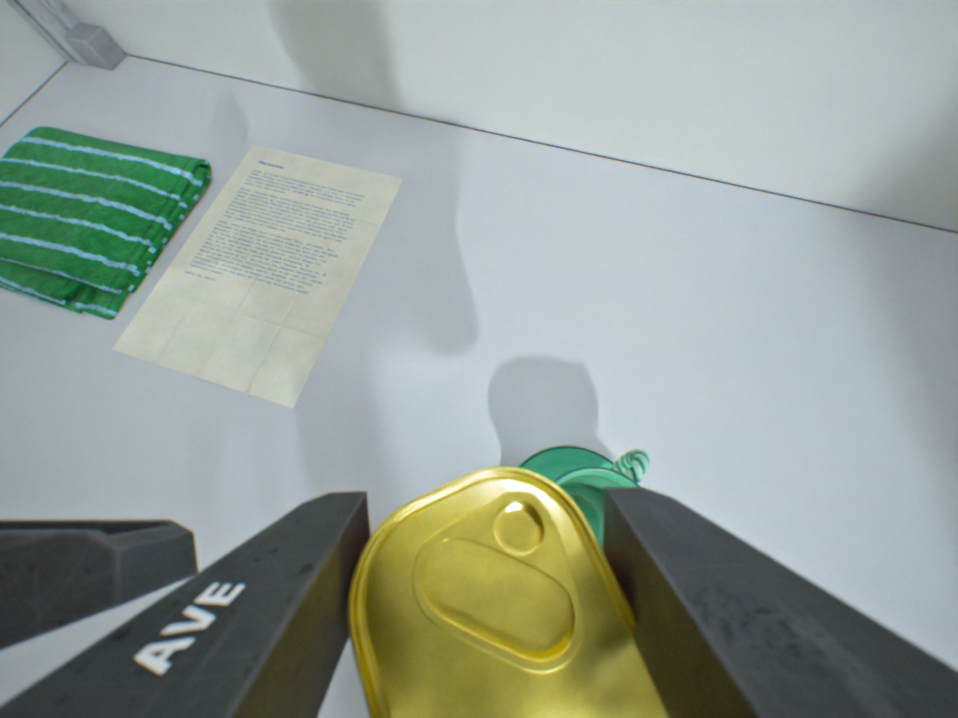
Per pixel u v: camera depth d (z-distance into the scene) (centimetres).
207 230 40.6
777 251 38.1
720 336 35.0
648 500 8.4
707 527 7.4
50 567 6.4
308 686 6.0
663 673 6.2
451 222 40.3
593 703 7.1
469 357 34.8
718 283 36.9
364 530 8.9
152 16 44.7
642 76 34.2
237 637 5.2
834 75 29.9
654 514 7.9
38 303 37.9
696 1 28.4
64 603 6.3
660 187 41.4
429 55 38.6
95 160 40.6
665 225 39.5
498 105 41.3
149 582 7.2
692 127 37.0
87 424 33.3
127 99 48.4
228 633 5.3
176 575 7.9
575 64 35.1
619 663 7.4
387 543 8.2
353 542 8.2
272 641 5.1
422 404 33.3
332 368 34.7
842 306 35.8
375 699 7.1
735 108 34.3
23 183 39.7
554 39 33.7
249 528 30.0
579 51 33.9
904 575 27.9
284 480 31.3
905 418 31.9
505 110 41.6
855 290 36.3
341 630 7.4
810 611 5.4
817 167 36.8
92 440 32.8
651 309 36.1
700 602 5.6
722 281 37.0
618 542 8.2
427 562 8.1
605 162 42.8
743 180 40.5
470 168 43.0
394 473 31.3
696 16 29.2
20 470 32.0
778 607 5.5
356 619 7.6
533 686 7.2
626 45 32.4
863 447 31.2
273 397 33.8
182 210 40.6
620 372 33.9
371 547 8.1
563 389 33.5
